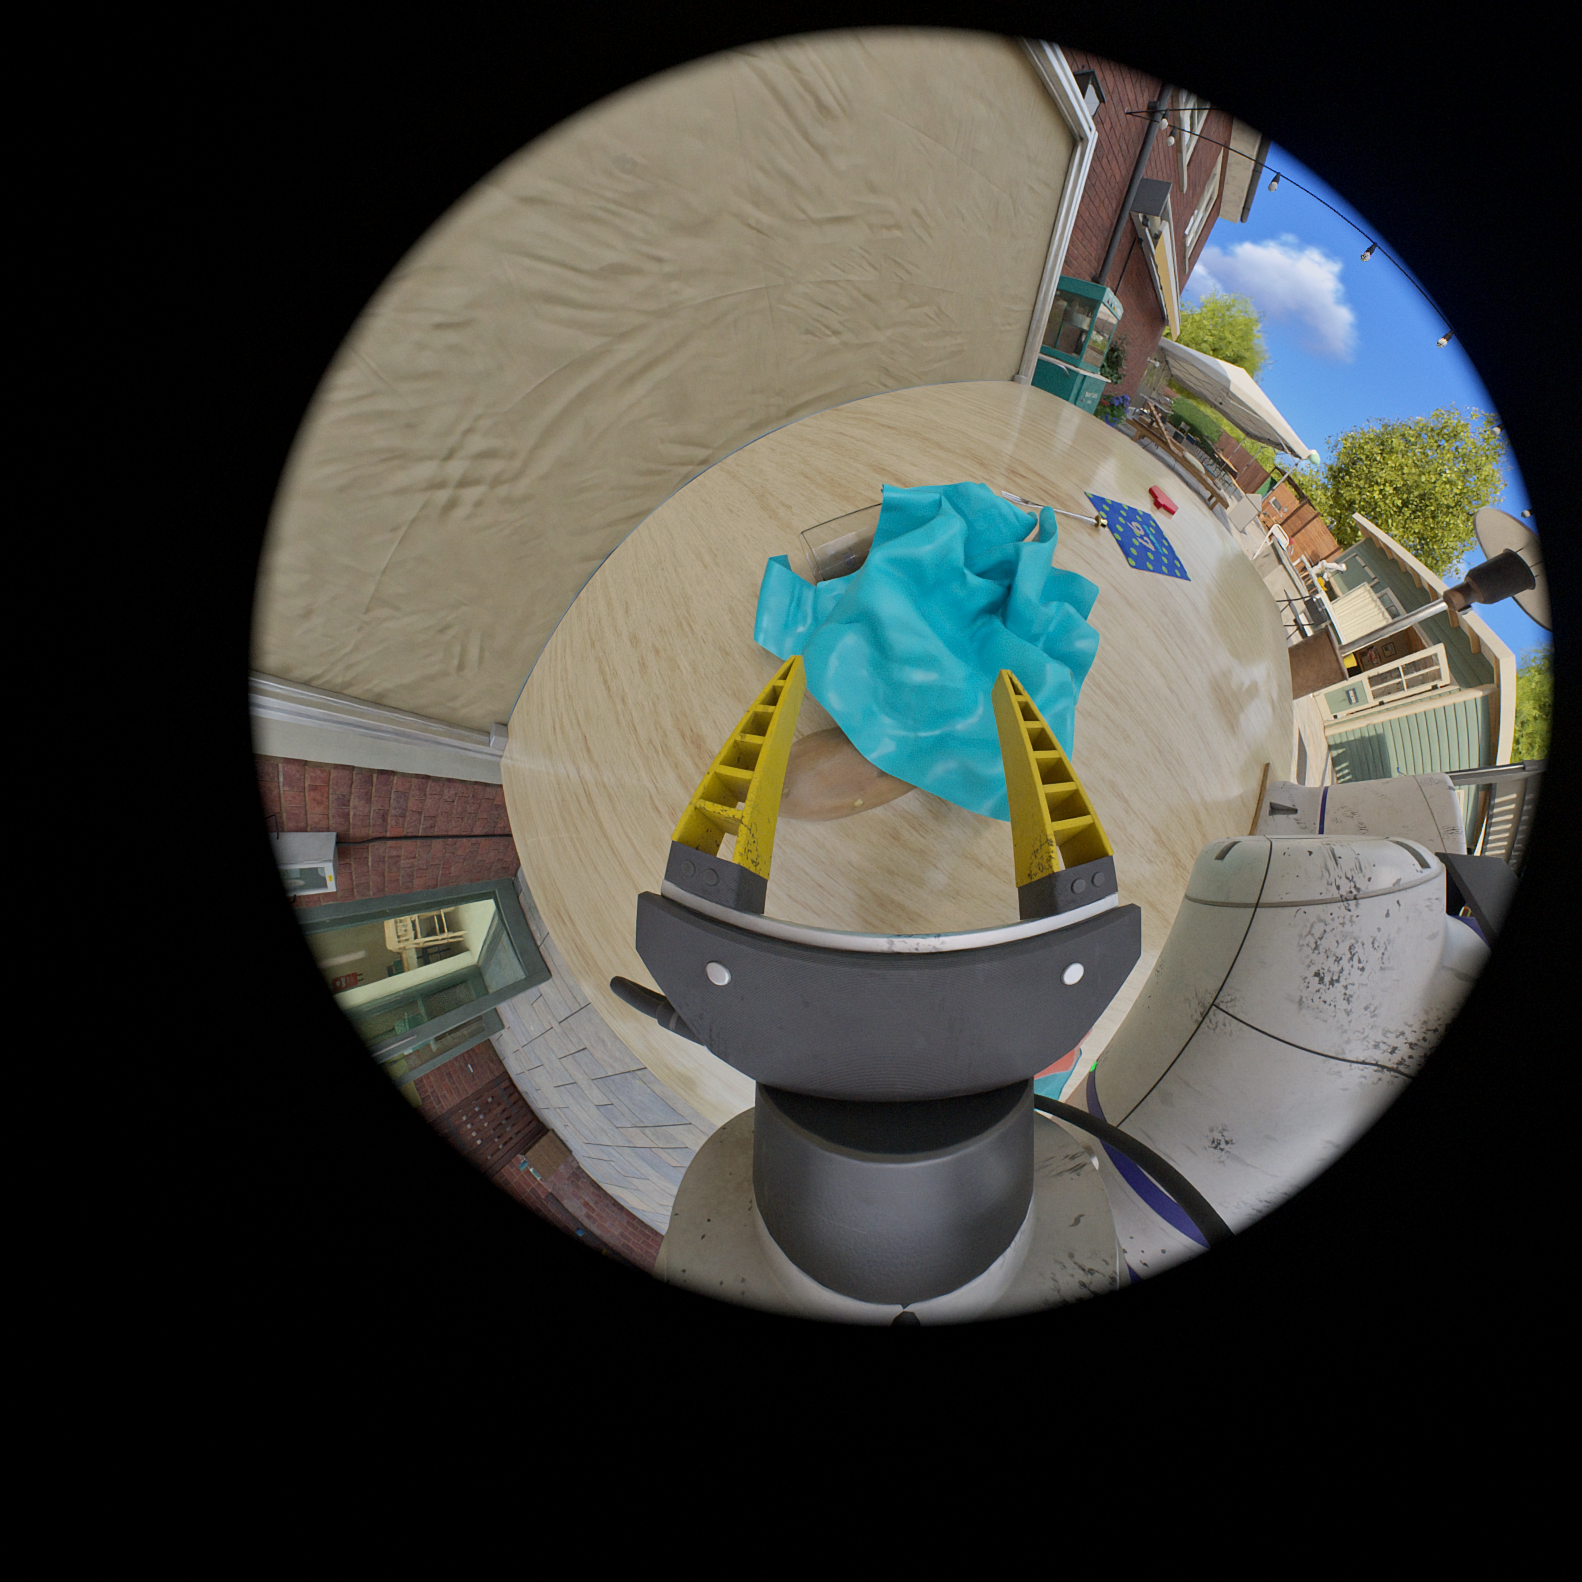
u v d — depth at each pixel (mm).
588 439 126
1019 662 170
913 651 160
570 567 230
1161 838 187
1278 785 154
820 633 171
